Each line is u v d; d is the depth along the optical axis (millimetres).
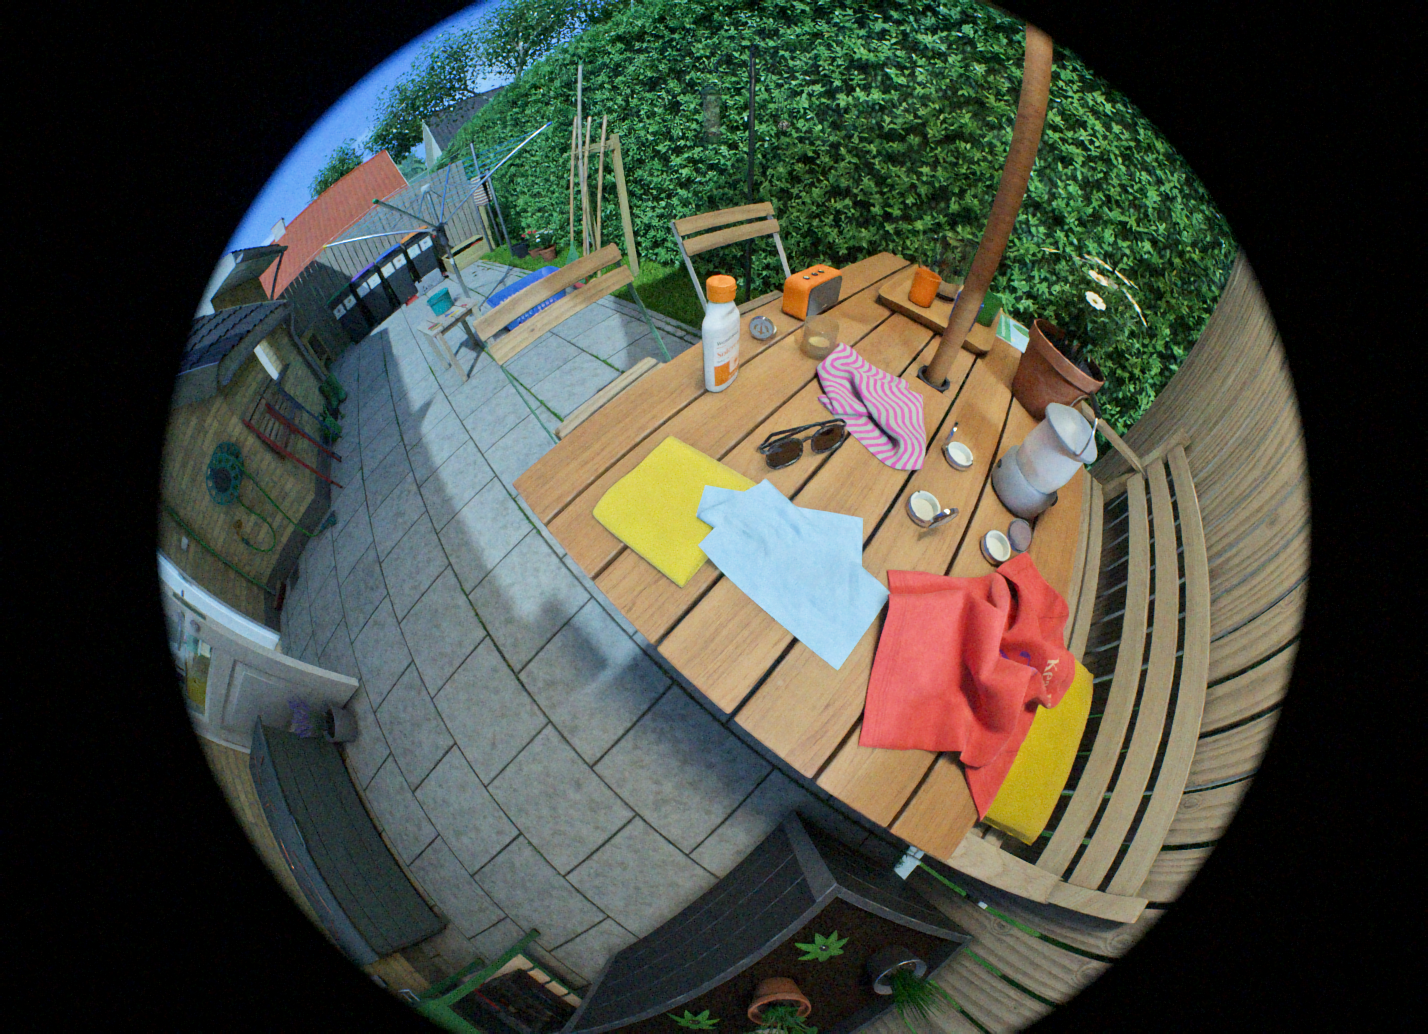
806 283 562
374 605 1050
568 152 1673
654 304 1981
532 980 278
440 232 1408
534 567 1164
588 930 558
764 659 350
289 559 1055
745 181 1416
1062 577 379
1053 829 347
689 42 607
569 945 503
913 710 314
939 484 451
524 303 596
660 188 1667
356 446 1551
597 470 460
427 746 813
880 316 663
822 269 600
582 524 422
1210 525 281
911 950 287
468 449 1444
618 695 974
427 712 876
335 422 1588
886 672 331
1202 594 247
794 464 463
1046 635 327
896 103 608
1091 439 286
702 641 359
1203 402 324
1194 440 382
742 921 425
